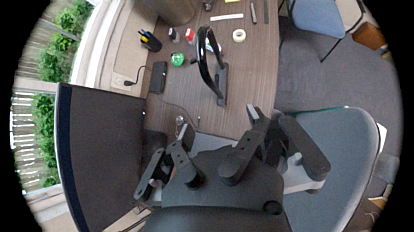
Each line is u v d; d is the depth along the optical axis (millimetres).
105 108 321
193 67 533
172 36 500
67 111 212
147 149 599
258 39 446
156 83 559
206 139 498
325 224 175
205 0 449
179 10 445
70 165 223
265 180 57
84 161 266
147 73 613
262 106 452
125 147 417
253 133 82
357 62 765
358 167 146
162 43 584
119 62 467
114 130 363
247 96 468
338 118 236
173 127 568
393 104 574
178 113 559
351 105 829
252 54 456
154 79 563
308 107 982
